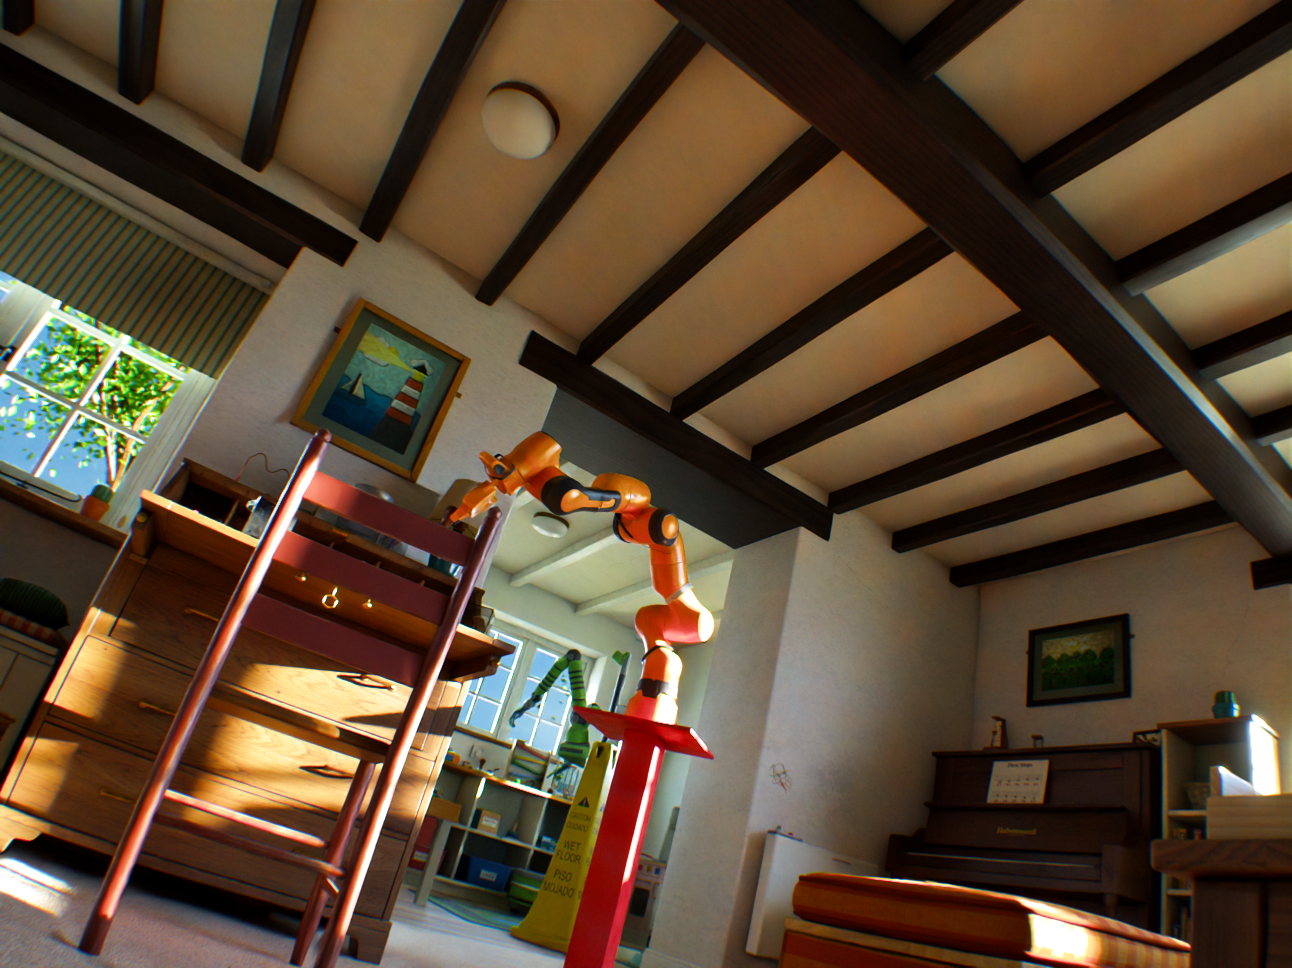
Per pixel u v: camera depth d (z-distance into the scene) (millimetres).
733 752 3227
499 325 2947
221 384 2317
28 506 2207
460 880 4833
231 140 2533
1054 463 3106
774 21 1623
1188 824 2695
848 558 3686
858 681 3497
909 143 1804
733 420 3384
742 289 2672
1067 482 3156
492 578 5822
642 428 3187
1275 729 2678
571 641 6058
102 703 1555
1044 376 2684
